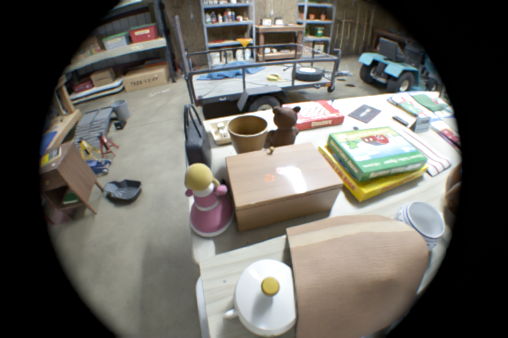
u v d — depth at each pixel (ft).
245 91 6.653
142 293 3.362
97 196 5.215
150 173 5.880
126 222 4.565
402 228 0.892
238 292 0.779
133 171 5.977
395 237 0.832
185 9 12.323
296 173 1.693
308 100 8.756
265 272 0.811
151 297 3.317
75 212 4.776
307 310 0.709
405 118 3.230
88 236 4.242
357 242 0.840
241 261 1.089
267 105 7.113
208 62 14.944
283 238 1.186
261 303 0.717
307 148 1.960
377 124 3.058
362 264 0.764
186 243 4.156
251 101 6.796
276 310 0.700
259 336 0.812
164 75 11.880
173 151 6.684
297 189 1.558
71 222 4.524
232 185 1.613
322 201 1.706
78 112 8.185
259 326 0.684
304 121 2.866
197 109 9.126
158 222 4.566
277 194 1.526
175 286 3.484
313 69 7.917
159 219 4.629
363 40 17.014
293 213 1.726
